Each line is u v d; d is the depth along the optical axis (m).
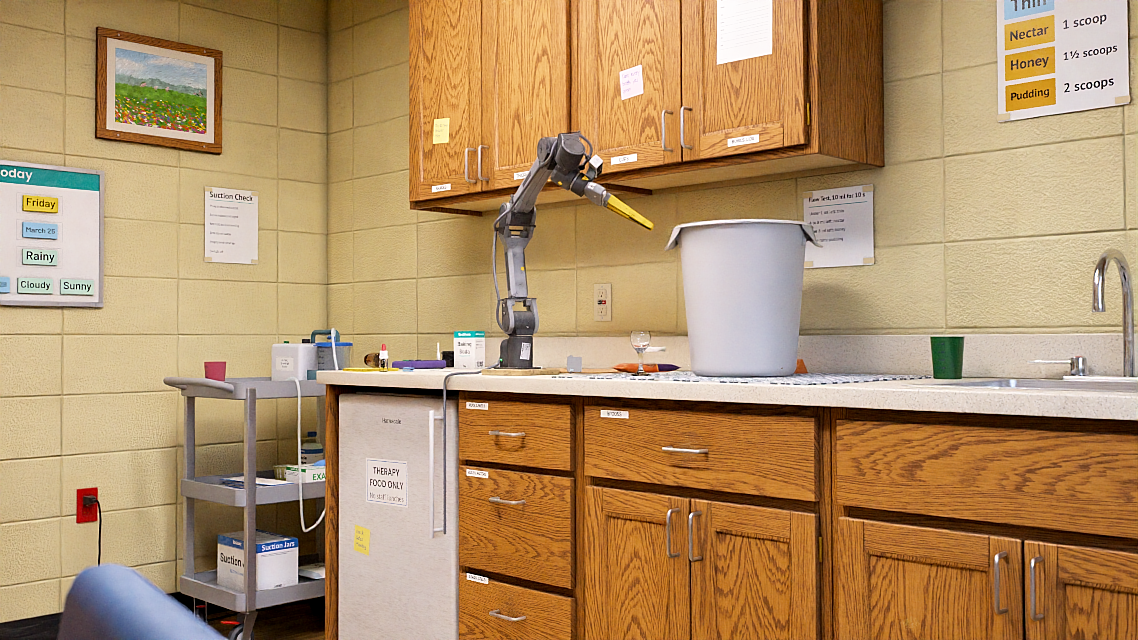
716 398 2.288
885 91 2.733
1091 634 1.796
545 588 2.702
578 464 2.630
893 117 2.717
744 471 2.269
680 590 2.381
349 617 3.278
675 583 2.391
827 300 2.839
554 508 2.655
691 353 2.595
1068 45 2.421
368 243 4.257
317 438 4.176
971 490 1.932
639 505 2.467
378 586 3.179
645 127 2.859
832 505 2.148
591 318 3.422
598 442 2.557
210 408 4.085
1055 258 2.438
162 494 3.946
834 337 2.799
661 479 2.423
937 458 1.977
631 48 2.897
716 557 2.325
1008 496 1.886
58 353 3.699
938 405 1.948
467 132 3.359
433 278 3.973
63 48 3.732
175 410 3.988
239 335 4.175
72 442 3.726
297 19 4.383
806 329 2.881
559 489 2.644
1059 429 1.849
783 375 2.533
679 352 3.149
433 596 3.003
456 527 2.956
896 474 2.032
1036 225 2.468
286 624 3.913
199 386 3.678
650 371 2.986
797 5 2.532
